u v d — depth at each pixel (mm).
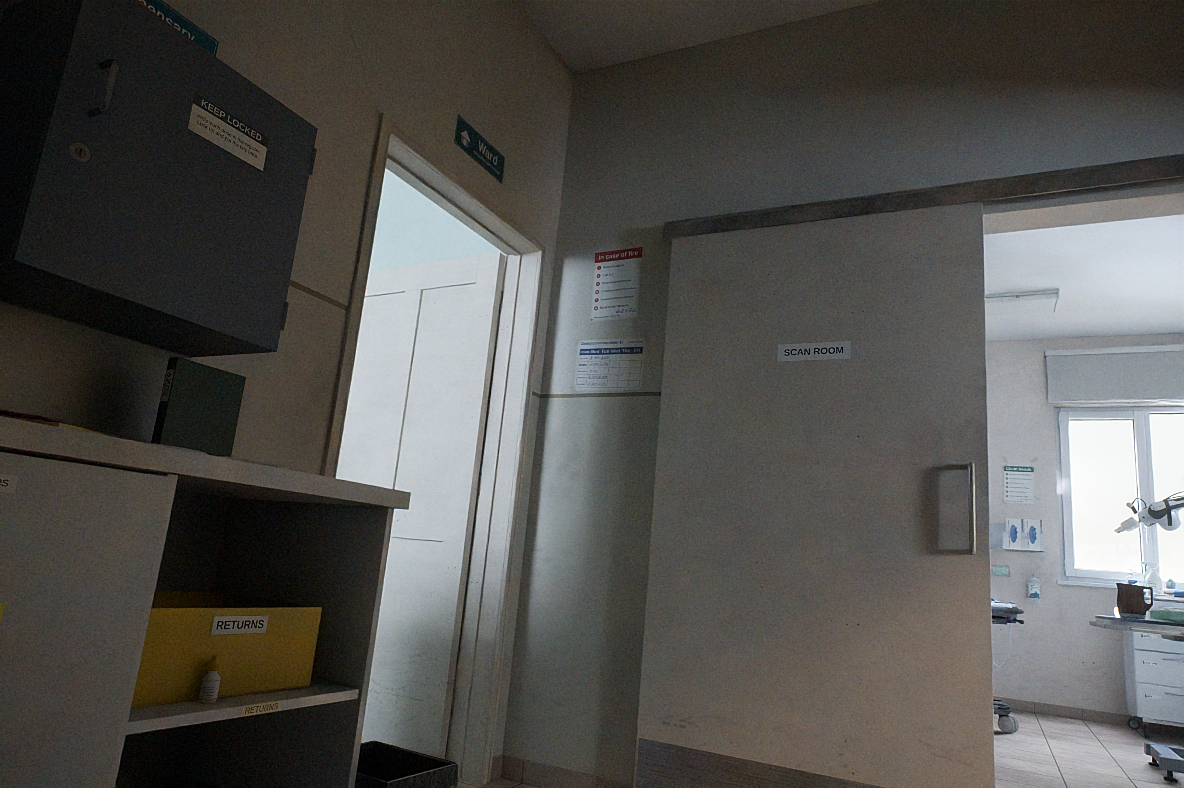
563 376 3052
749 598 2471
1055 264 4837
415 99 2428
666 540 2643
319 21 2077
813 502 2450
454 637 2809
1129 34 2394
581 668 2733
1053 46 2490
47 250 1201
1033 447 6069
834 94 2801
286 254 1616
